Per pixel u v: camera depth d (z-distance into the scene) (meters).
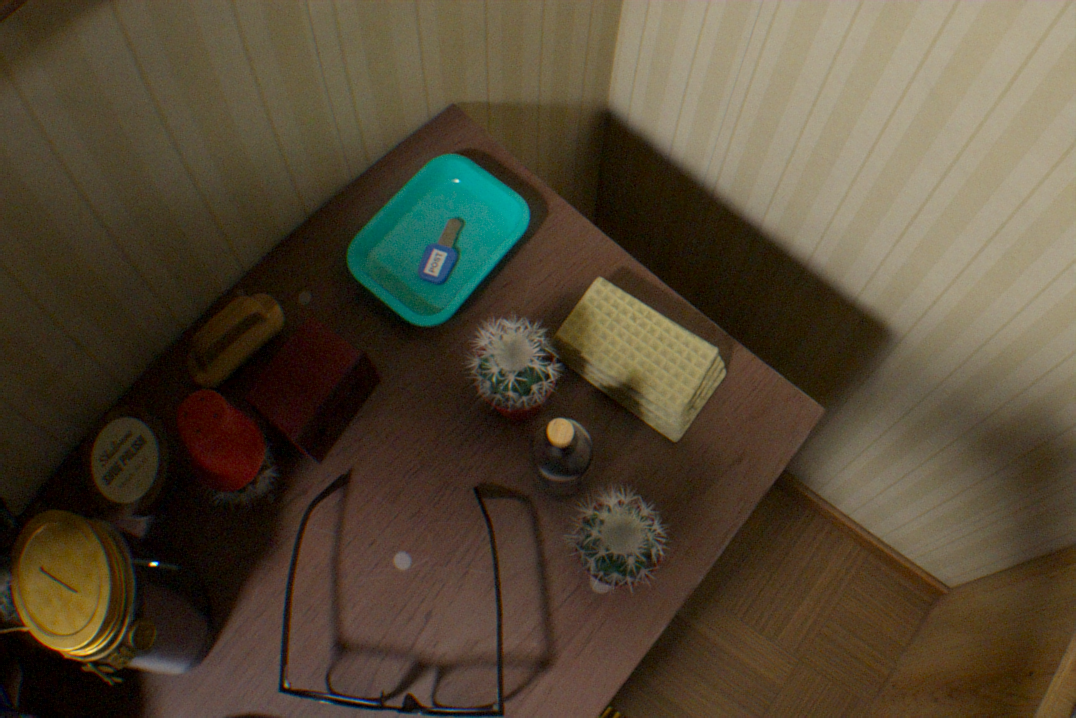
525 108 0.733
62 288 0.300
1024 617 0.970
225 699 0.330
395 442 0.465
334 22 0.426
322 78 0.447
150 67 0.302
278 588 0.384
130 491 0.344
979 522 1.096
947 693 0.991
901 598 1.331
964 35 0.599
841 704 1.197
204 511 0.382
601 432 0.528
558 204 0.602
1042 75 0.587
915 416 0.991
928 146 0.691
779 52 0.707
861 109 0.702
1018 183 0.667
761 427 0.575
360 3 0.439
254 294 0.466
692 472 0.539
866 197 0.774
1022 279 0.738
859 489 1.221
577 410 0.529
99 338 0.347
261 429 0.427
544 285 0.565
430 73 0.559
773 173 0.822
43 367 0.302
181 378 0.413
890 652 1.273
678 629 1.171
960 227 0.735
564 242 0.588
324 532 0.416
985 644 1.010
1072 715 0.750
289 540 0.402
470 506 0.467
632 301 0.555
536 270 0.568
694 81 0.792
